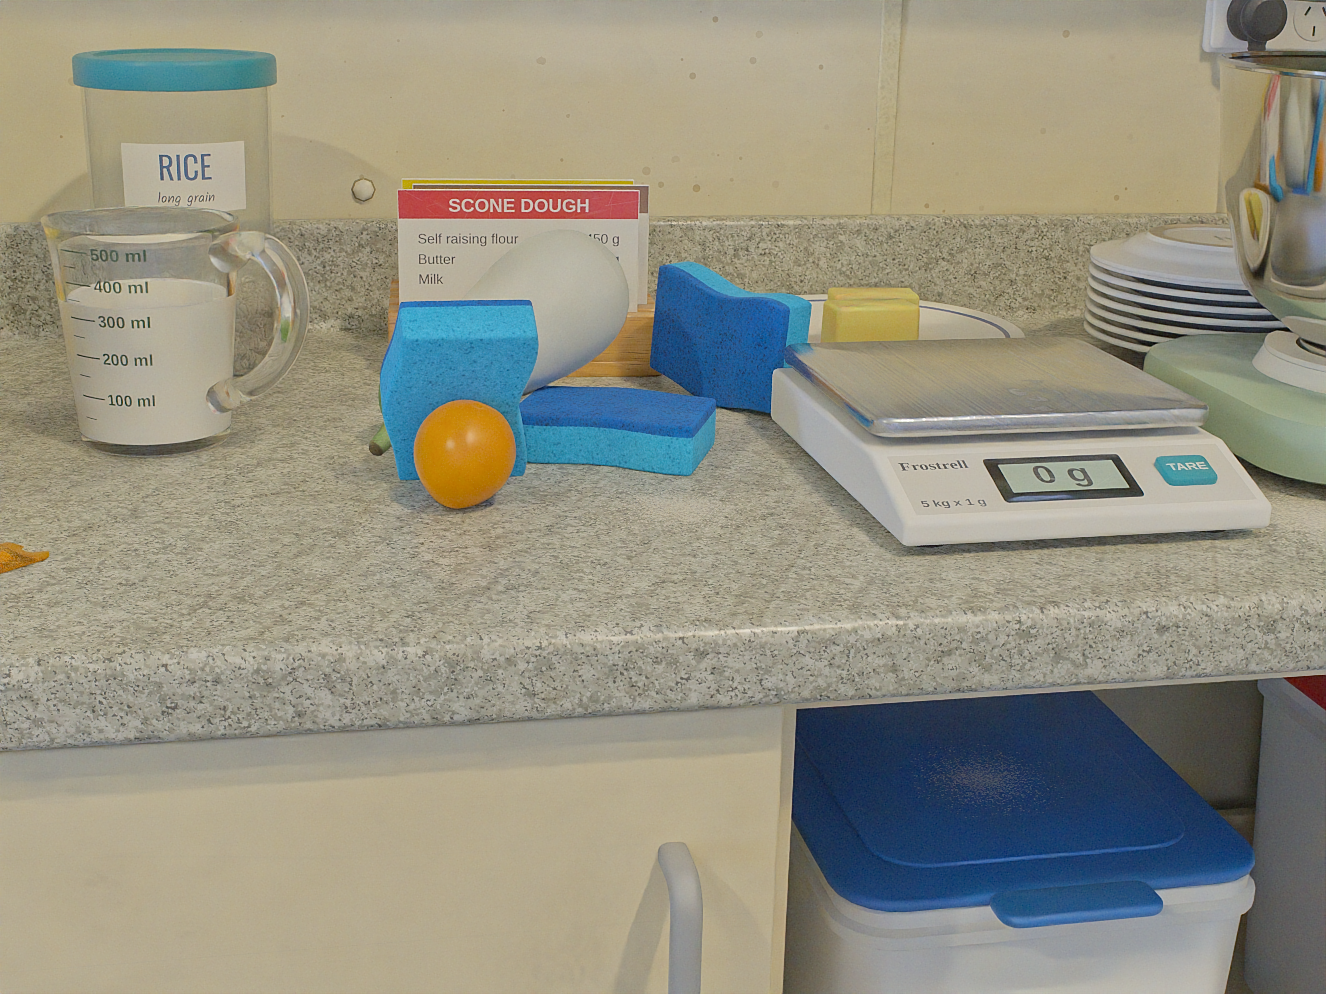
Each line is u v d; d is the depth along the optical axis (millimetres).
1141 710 1469
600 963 785
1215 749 1495
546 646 719
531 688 722
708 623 736
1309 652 790
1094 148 1337
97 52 1080
